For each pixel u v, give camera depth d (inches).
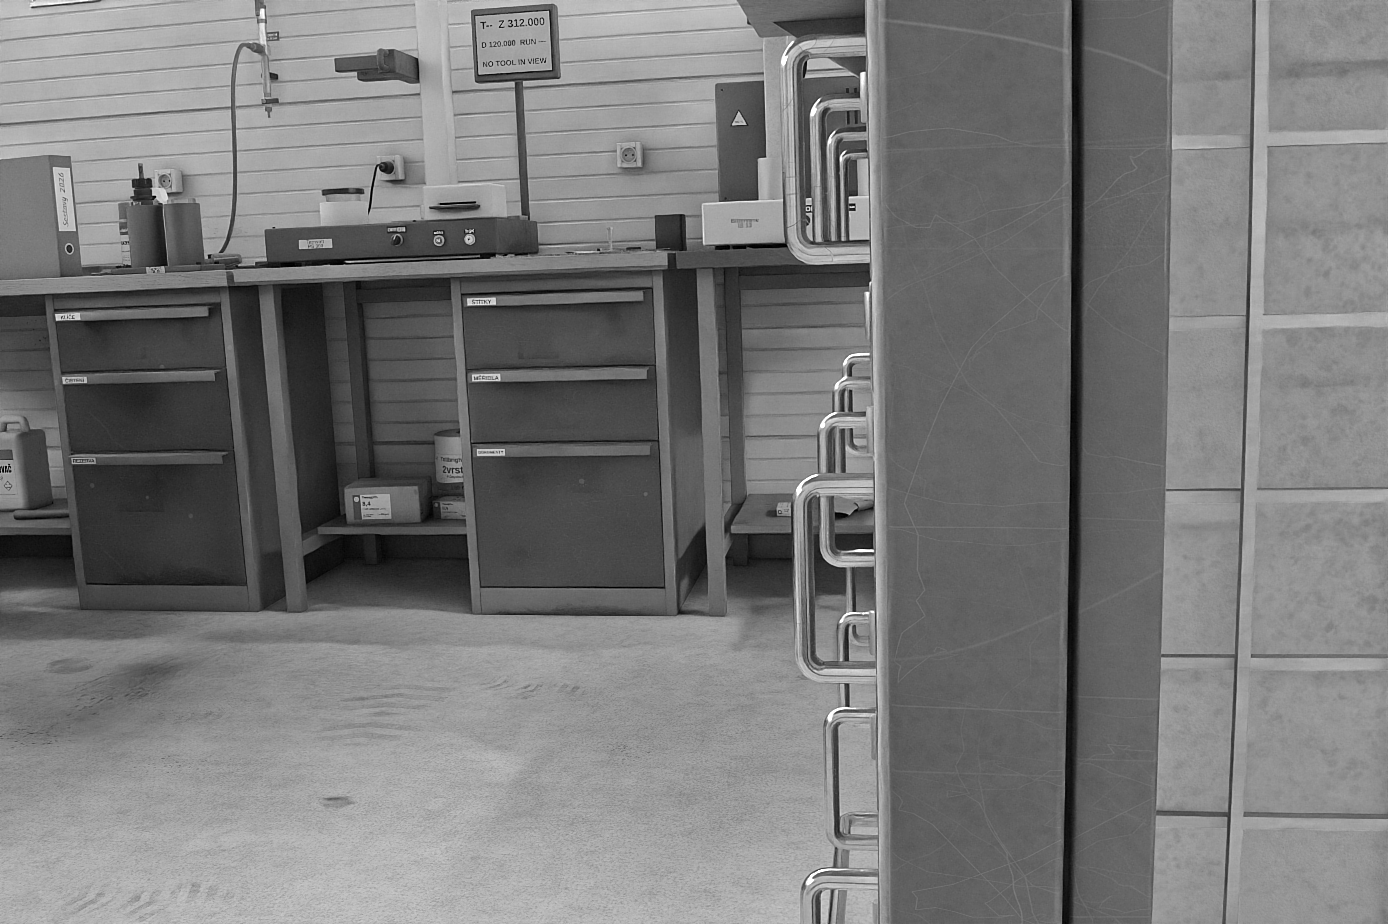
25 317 152.42
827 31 42.55
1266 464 16.49
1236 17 15.66
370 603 130.14
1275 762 17.10
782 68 18.29
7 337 153.23
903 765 14.21
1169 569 16.90
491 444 121.52
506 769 86.34
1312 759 17.02
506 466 121.65
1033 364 13.28
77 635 121.89
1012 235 13.10
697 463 136.00
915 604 13.89
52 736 94.99
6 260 131.19
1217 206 16.06
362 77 131.75
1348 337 16.08
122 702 102.24
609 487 120.46
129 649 116.79
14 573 148.64
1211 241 16.14
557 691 101.66
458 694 101.74
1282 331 16.19
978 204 13.10
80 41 145.63
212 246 147.28
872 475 19.12
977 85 12.91
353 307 141.98
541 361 119.44
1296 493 14.03
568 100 138.34
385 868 72.56
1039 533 13.56
